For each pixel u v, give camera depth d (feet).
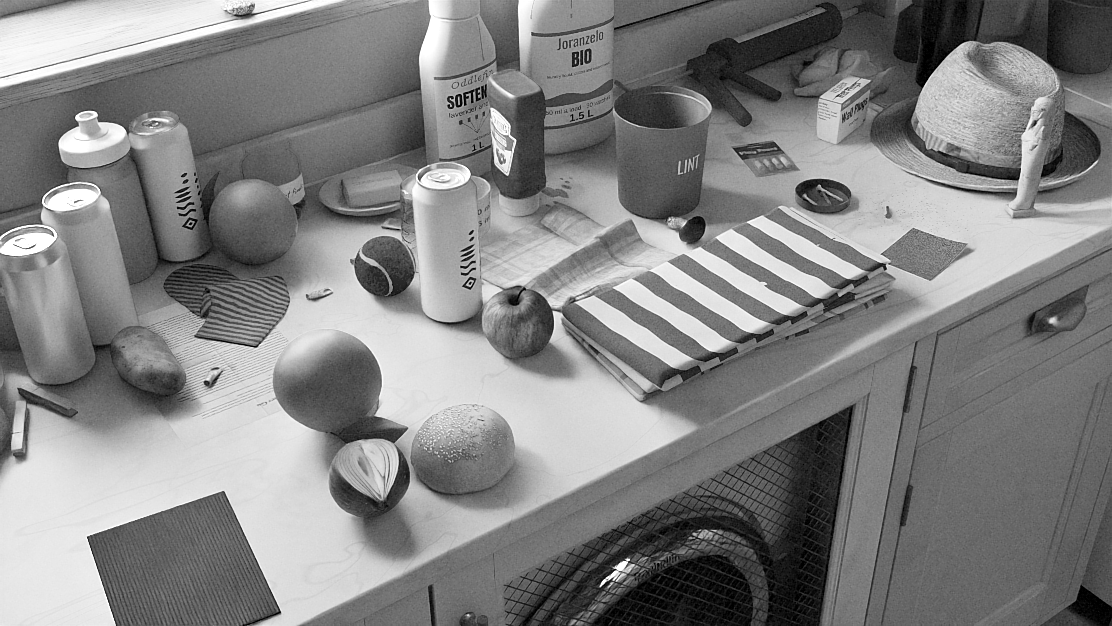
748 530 5.189
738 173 5.466
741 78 6.024
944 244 4.984
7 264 4.055
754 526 5.280
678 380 4.144
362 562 3.672
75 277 4.327
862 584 5.490
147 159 4.667
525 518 3.830
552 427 4.141
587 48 5.381
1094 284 5.489
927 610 6.073
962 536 5.912
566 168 5.516
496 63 5.295
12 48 4.758
